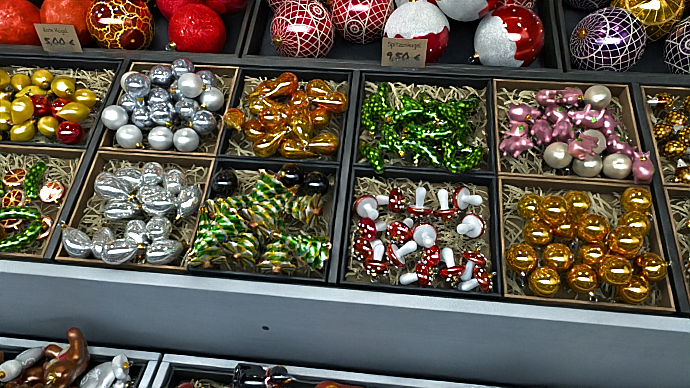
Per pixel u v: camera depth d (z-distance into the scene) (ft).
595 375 1.596
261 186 1.603
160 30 2.250
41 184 1.800
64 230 1.609
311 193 1.651
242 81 1.967
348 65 1.927
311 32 1.907
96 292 1.586
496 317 1.437
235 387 1.559
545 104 1.776
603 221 1.452
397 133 1.690
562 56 1.933
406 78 1.906
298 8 1.903
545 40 2.058
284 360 1.758
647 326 1.397
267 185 1.598
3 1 2.049
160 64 1.983
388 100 1.846
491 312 1.436
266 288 1.505
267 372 1.587
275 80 1.840
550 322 1.425
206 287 1.511
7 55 2.053
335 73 1.922
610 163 1.636
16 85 1.933
